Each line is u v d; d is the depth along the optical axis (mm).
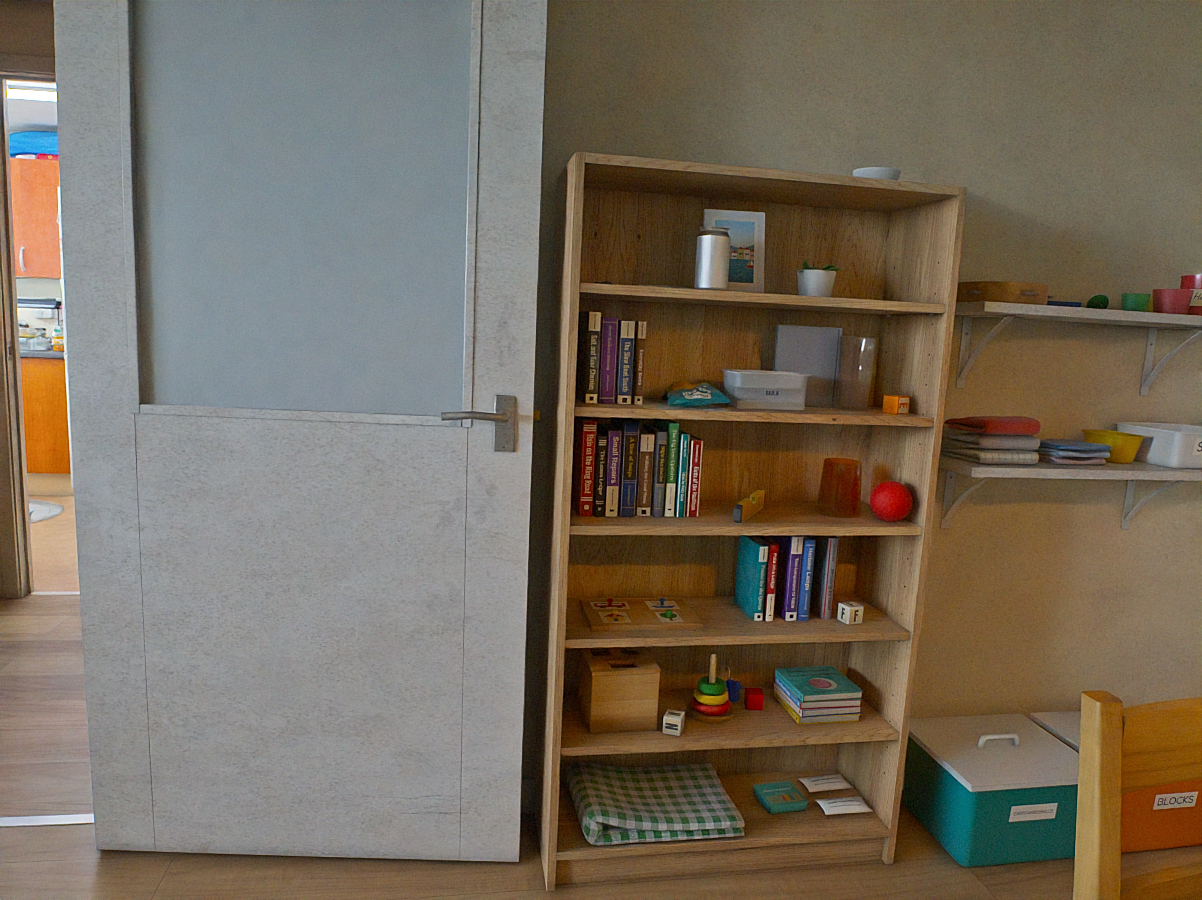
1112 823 708
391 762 1783
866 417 1714
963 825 1878
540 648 1953
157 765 1765
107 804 1775
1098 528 2205
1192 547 2270
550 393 1845
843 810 1924
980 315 1971
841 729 1851
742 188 1717
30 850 1786
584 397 1688
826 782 2032
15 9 3020
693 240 1860
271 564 1706
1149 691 2322
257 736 1763
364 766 1782
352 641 1738
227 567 1704
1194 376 2184
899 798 1870
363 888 1730
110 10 1532
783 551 1861
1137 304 1888
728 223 1735
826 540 1857
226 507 1685
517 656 1756
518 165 1602
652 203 1831
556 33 1770
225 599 1714
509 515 1708
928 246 1773
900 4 1889
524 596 1736
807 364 1864
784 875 1839
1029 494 2151
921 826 2050
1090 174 2039
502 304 1642
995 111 1970
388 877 1770
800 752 2117
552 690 1712
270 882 1732
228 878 1737
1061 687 2266
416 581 1723
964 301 1893
